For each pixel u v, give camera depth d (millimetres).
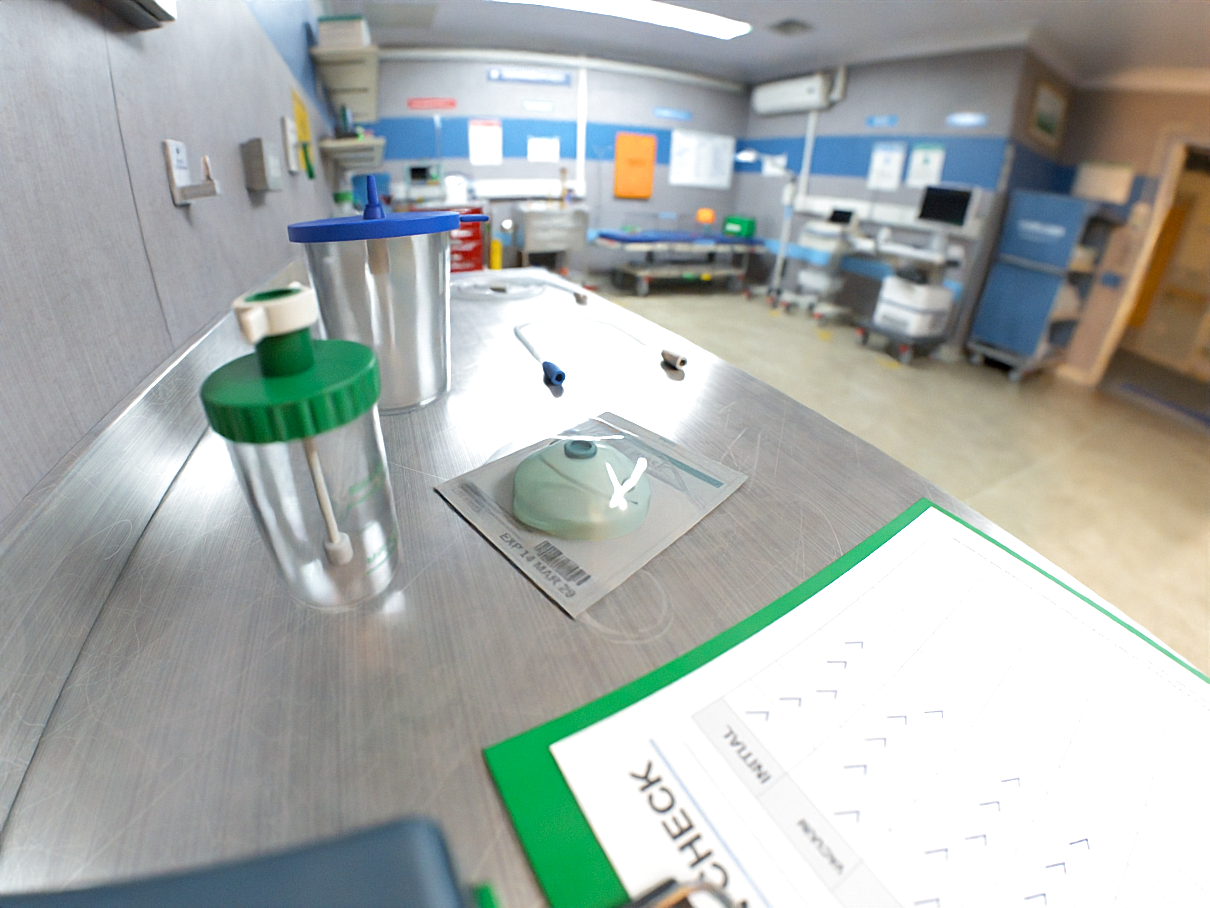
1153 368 3137
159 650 174
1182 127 1560
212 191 367
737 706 151
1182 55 1274
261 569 223
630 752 139
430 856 67
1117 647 133
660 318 3871
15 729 116
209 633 185
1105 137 2090
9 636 127
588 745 143
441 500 278
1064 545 1205
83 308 224
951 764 115
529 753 142
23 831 97
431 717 157
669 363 475
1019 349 2546
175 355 332
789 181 4295
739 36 3293
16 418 165
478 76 3826
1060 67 2020
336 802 127
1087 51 1761
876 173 3318
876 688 148
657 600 205
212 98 443
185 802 119
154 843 106
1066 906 65
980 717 126
